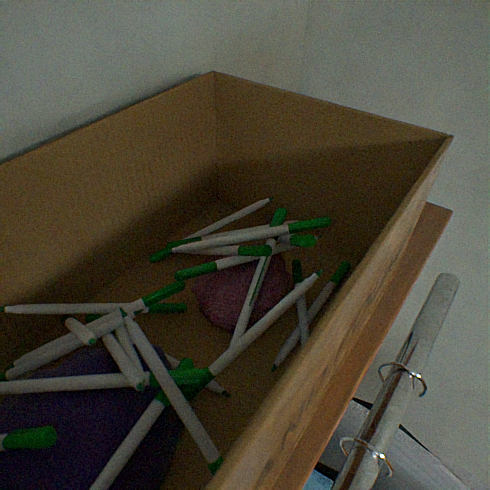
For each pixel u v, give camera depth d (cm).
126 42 27.5
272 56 43.1
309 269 34.5
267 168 35.1
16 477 19.1
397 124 26.0
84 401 21.2
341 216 33.4
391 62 42.6
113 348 22.3
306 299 32.0
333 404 26.0
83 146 25.0
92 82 26.7
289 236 28.2
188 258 35.4
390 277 31.5
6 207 22.4
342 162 30.2
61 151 23.8
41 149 22.8
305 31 46.3
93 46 25.6
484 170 43.3
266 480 18.3
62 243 26.9
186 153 34.0
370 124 27.1
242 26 36.8
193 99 31.8
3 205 22.2
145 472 20.4
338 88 47.9
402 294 33.1
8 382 20.7
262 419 11.5
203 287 29.5
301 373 13.1
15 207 22.9
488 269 49.8
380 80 44.4
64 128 26.4
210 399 25.7
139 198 31.5
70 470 19.2
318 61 47.5
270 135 32.8
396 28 40.5
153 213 33.7
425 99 42.7
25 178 22.6
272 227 28.9
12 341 26.9
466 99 40.4
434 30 38.6
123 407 21.4
